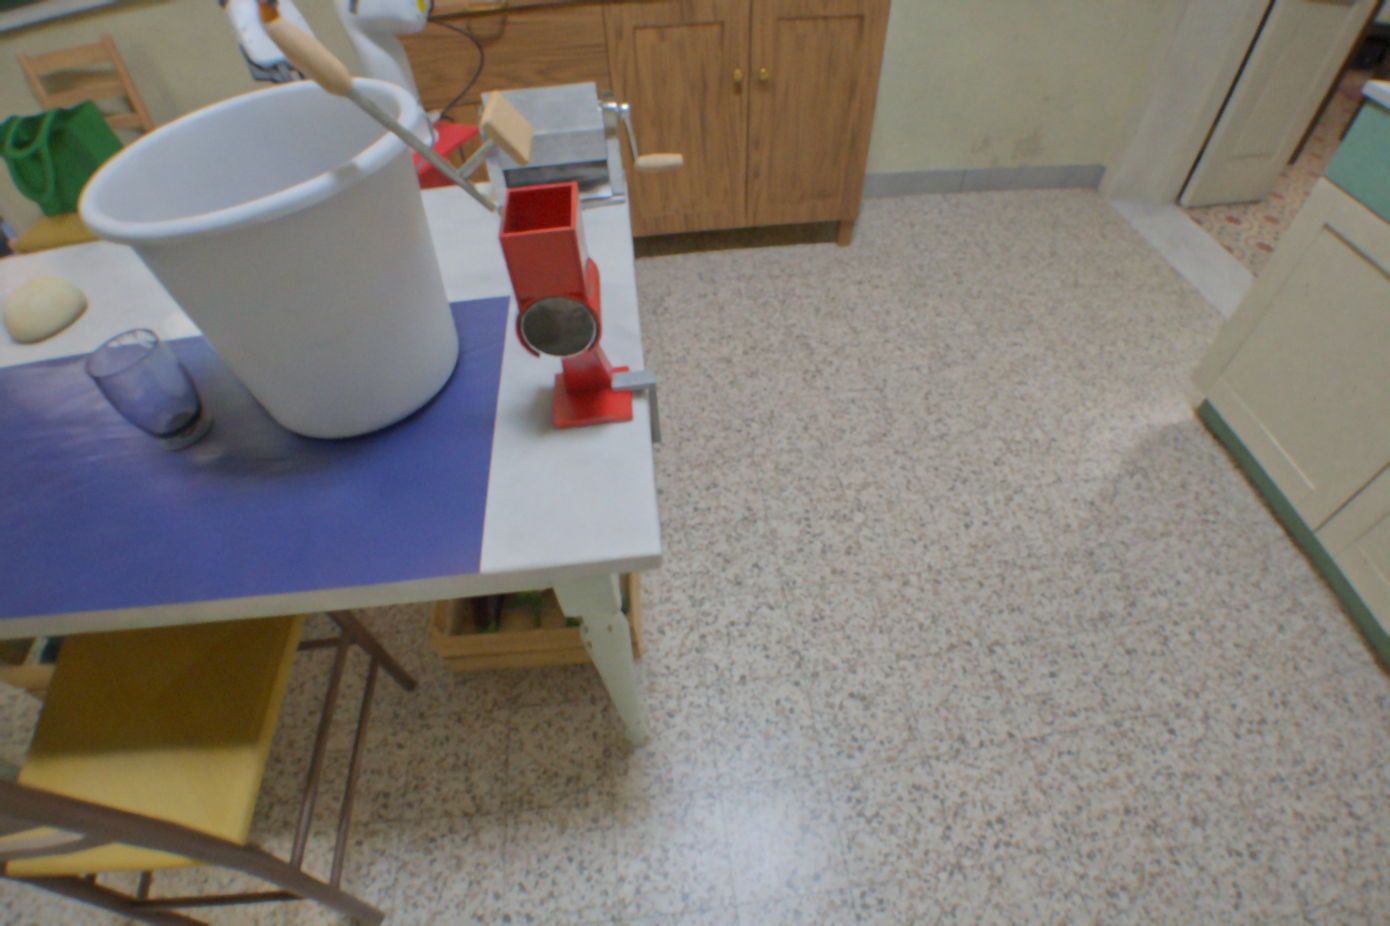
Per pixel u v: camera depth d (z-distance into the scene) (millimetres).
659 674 1325
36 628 563
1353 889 993
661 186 2033
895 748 1214
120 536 601
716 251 2309
